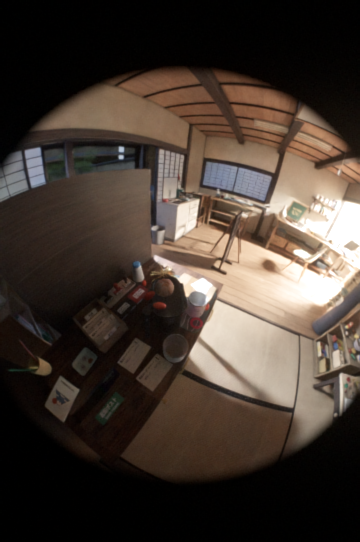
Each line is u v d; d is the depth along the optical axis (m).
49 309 0.371
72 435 0.327
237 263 2.264
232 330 1.331
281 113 0.657
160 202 2.145
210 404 0.789
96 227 0.458
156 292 0.455
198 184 3.328
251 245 2.892
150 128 1.234
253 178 2.654
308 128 0.662
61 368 0.330
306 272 2.393
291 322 1.419
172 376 0.400
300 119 0.248
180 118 1.479
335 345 0.831
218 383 0.926
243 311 1.525
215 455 0.447
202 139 2.340
